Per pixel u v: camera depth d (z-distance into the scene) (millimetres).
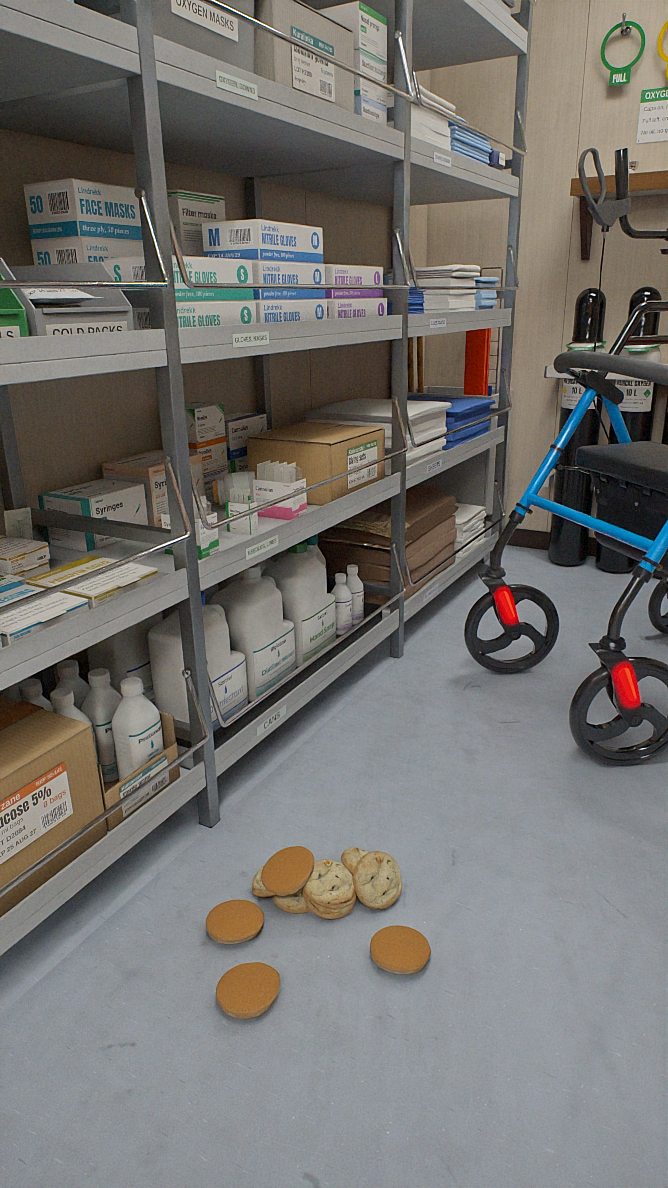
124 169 1633
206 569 1365
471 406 2465
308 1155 927
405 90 1709
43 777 1152
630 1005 1114
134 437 1783
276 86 1319
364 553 2216
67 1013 1119
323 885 1272
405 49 1682
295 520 1598
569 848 1433
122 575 1278
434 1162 917
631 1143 933
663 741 1654
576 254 2723
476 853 1425
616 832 1473
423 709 1927
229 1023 1098
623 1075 1015
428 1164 915
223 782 1649
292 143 1545
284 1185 896
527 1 2273
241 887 1353
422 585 2381
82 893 1346
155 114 1093
